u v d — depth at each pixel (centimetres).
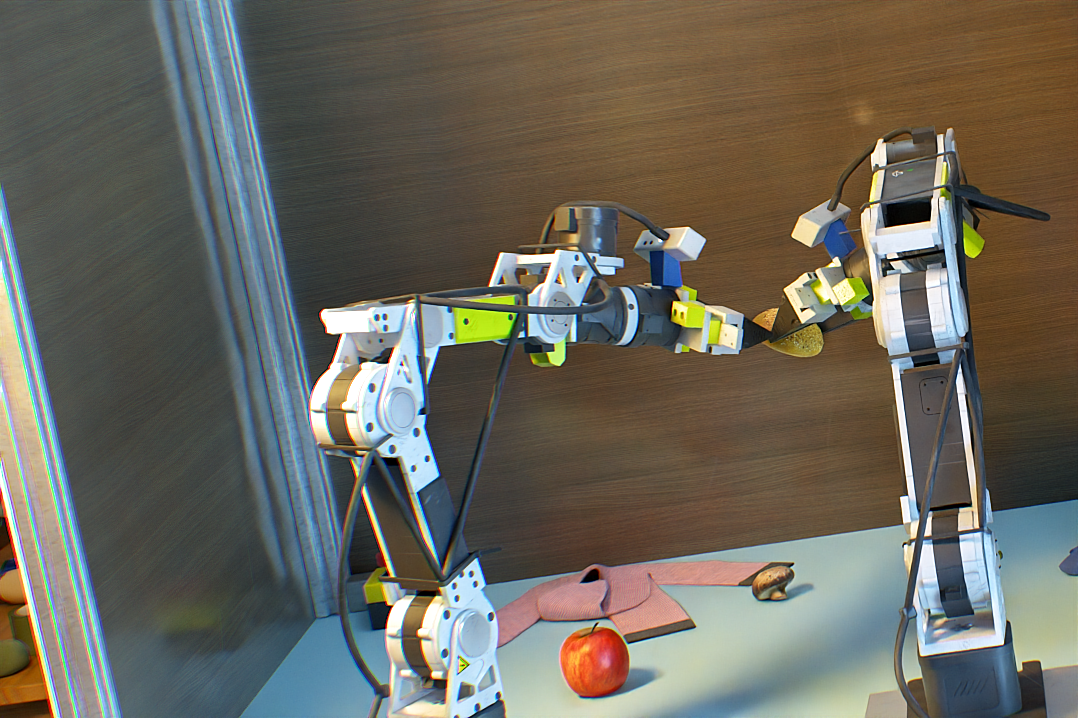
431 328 288.7
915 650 318.8
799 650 325.1
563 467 366.0
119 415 311.5
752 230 359.0
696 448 364.8
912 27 353.2
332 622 364.6
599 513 367.0
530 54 356.0
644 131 357.2
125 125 326.2
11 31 297.7
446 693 297.1
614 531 367.4
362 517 368.5
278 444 362.8
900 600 336.5
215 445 339.9
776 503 365.7
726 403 363.5
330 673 344.6
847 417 363.1
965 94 354.5
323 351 364.5
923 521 284.4
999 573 289.9
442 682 293.0
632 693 320.2
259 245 358.2
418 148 358.9
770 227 358.8
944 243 293.7
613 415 364.4
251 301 359.6
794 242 359.1
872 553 355.9
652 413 364.1
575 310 291.6
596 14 354.7
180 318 334.6
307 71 357.7
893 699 301.3
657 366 362.9
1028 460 363.1
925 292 291.7
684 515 366.5
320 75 357.7
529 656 338.6
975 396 293.5
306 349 364.5
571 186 359.0
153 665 310.5
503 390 364.4
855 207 357.9
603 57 355.7
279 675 347.1
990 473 363.7
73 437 298.1
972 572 287.0
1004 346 360.4
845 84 355.0
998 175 356.3
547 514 367.3
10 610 426.6
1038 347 360.3
